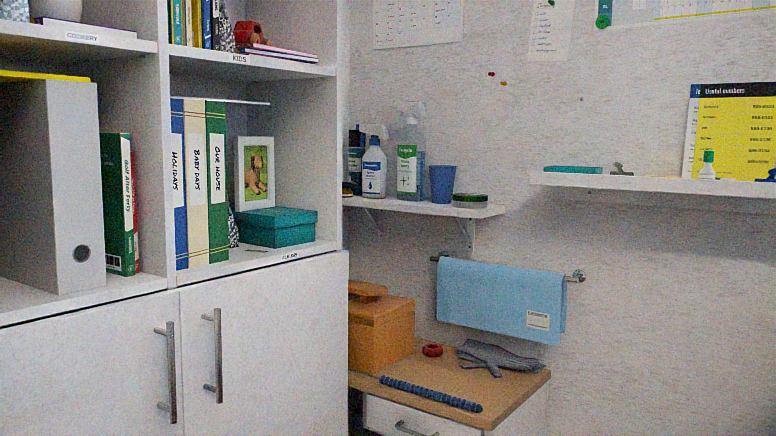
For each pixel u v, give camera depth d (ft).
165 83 3.213
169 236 3.313
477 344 5.438
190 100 3.464
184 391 3.404
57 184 2.887
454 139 5.457
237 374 3.717
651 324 4.630
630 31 4.509
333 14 4.300
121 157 3.237
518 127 5.093
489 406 4.373
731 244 4.263
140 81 3.287
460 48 5.333
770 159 4.007
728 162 4.146
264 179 4.608
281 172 4.756
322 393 4.405
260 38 4.307
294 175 4.677
